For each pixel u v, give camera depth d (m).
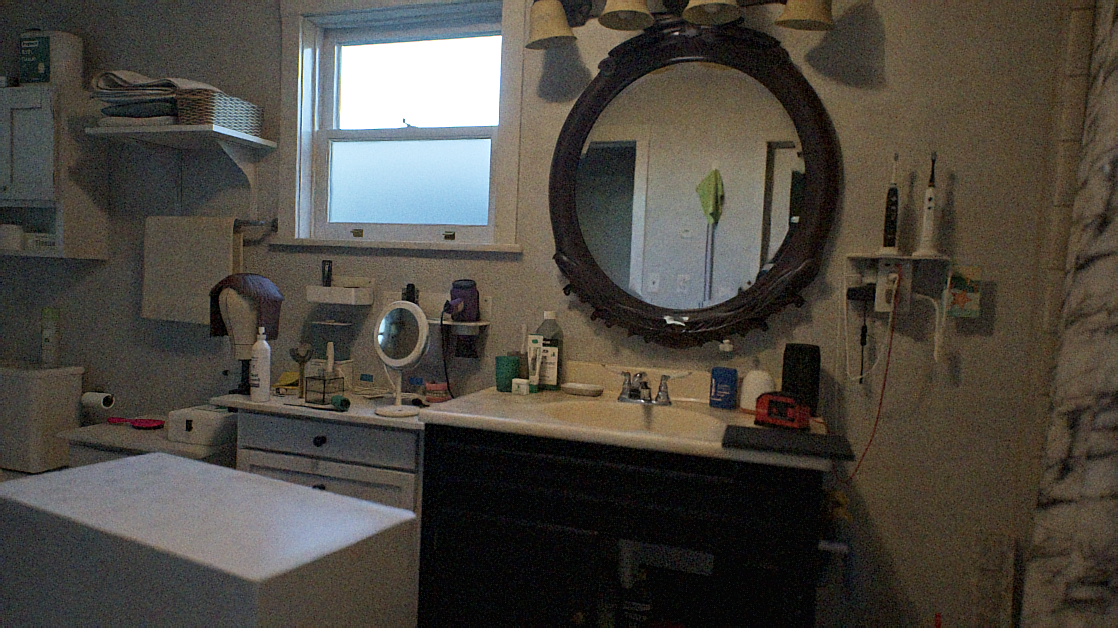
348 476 2.047
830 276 1.944
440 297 2.320
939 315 1.863
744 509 1.483
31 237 2.725
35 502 1.281
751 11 1.986
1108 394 1.336
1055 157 1.769
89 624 1.220
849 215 1.923
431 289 2.337
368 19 2.439
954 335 1.853
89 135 2.675
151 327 2.725
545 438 1.636
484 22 2.359
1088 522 1.354
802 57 1.947
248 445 2.157
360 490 2.045
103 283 2.794
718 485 1.495
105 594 1.197
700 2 1.776
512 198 2.216
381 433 2.007
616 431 1.569
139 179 2.717
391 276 2.383
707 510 1.512
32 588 1.302
